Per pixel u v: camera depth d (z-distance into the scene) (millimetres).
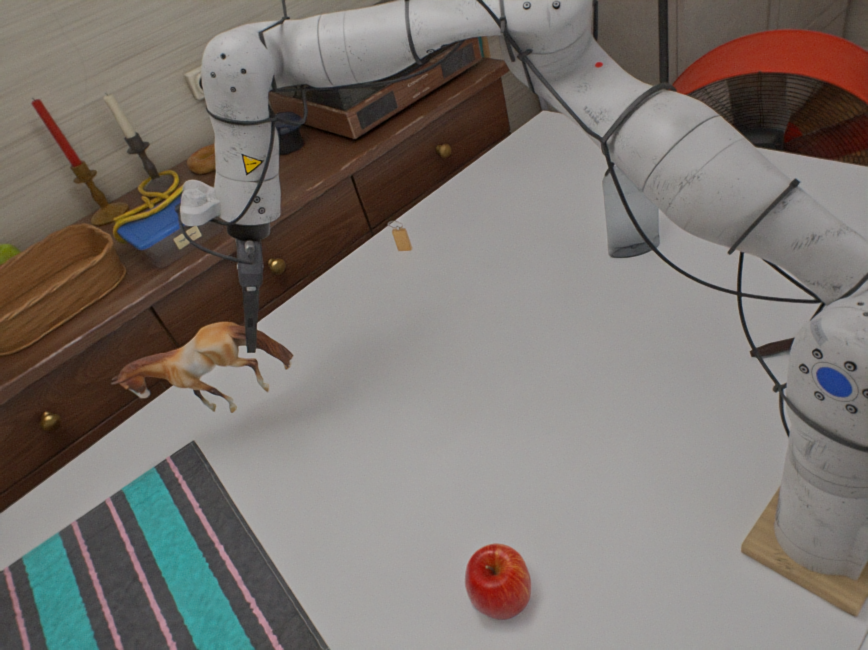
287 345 1205
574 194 1350
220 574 873
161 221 1255
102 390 1237
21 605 912
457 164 1659
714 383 920
